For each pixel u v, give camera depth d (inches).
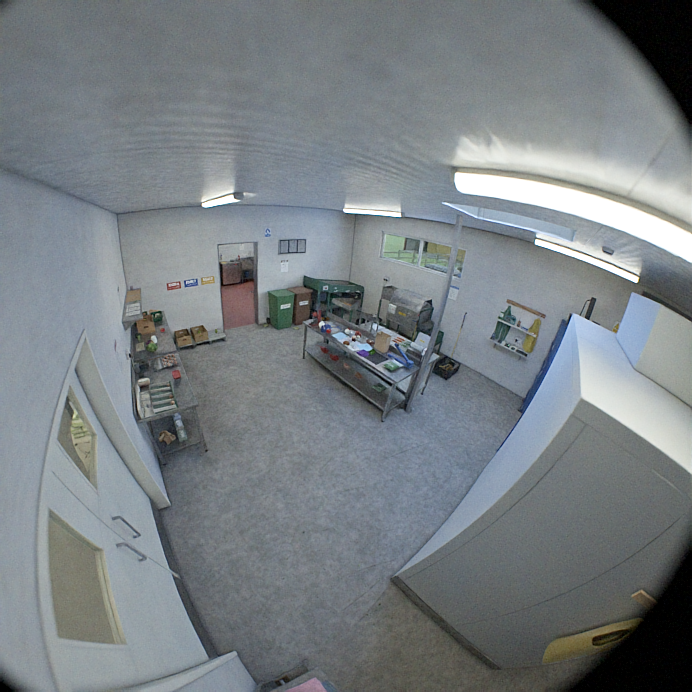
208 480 99.51
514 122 10.13
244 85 12.58
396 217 216.75
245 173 51.19
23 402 17.62
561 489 20.77
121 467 60.87
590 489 16.35
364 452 117.35
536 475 25.03
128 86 9.61
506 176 21.31
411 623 43.67
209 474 102.48
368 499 93.26
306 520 85.24
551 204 18.06
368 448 119.60
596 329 44.46
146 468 71.63
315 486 100.19
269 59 9.38
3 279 16.50
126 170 33.50
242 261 395.70
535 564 21.46
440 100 11.37
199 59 8.60
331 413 143.47
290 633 44.81
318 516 86.88
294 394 158.35
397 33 5.82
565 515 19.13
